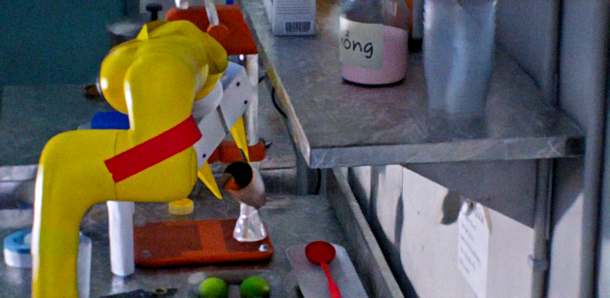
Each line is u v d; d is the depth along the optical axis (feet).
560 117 5.284
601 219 5.048
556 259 5.551
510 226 6.132
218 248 8.913
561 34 5.379
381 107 5.383
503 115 5.303
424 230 7.690
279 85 5.660
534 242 5.628
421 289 7.819
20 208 9.244
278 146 10.101
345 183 9.377
